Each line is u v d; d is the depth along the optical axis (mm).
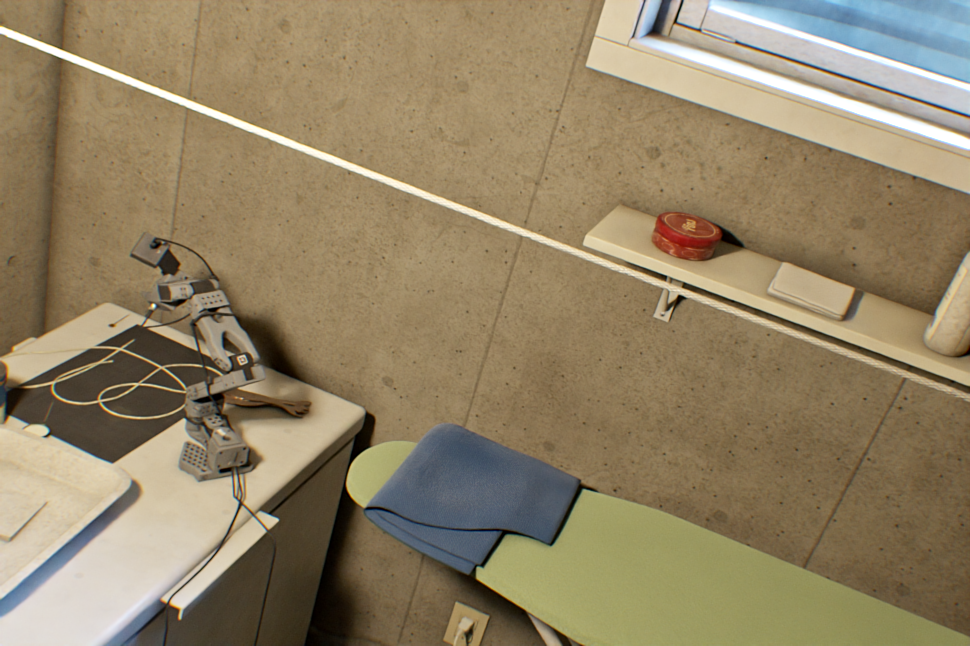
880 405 1843
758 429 1937
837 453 1905
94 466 1789
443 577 2324
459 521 1849
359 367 2177
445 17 1827
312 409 2109
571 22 1760
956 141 1642
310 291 2143
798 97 1676
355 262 2081
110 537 1732
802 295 1678
